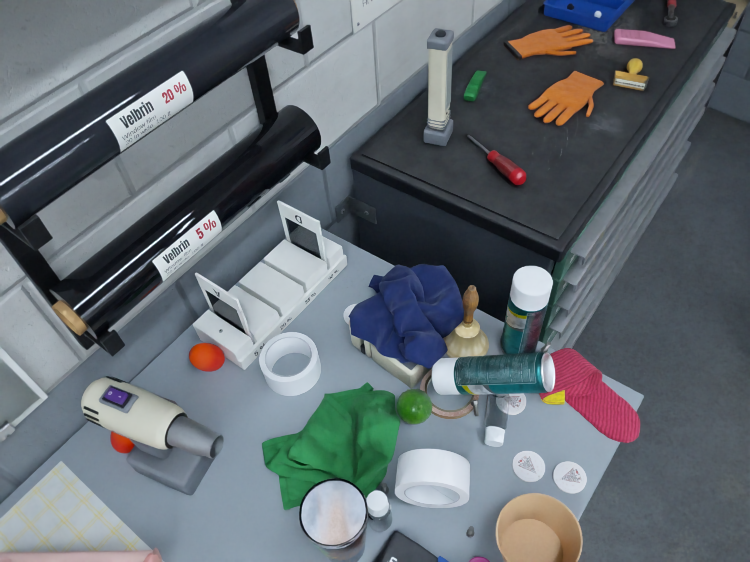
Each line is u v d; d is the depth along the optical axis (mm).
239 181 930
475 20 1555
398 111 1446
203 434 804
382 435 936
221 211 914
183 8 842
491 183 1233
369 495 847
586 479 921
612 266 1638
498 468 945
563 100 1371
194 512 933
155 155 919
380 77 1320
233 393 1060
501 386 936
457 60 1573
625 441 956
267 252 1268
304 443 955
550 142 1301
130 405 818
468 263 1319
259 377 1077
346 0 1115
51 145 663
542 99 1380
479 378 951
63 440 1023
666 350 2080
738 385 1978
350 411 996
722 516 1723
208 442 798
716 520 1717
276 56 1034
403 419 971
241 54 811
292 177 1224
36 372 914
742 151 2690
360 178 1355
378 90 1336
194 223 885
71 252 872
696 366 2033
